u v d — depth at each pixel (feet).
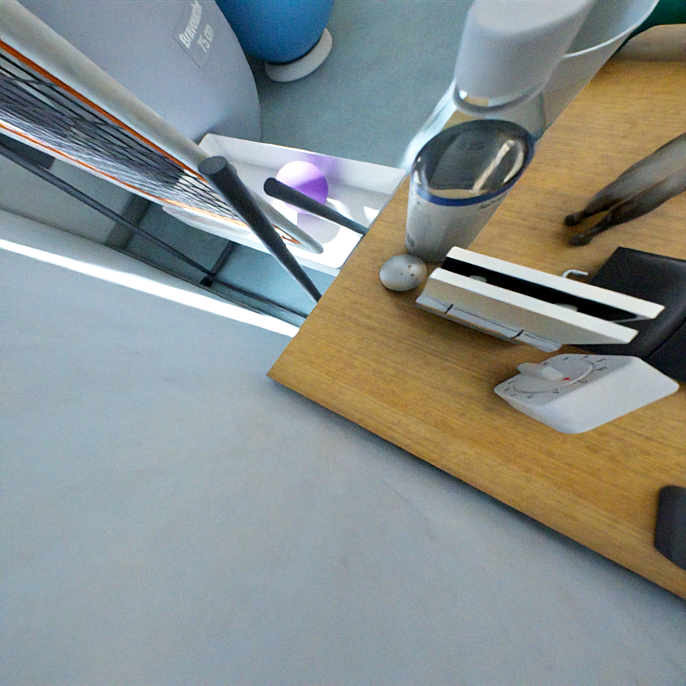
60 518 0.256
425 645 0.276
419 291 0.723
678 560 0.501
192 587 0.244
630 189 0.462
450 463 0.665
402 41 3.370
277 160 2.558
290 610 0.258
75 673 0.173
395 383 0.722
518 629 0.341
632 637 0.409
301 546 0.332
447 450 0.669
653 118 0.598
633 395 0.395
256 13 2.874
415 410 0.700
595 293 0.346
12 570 0.208
